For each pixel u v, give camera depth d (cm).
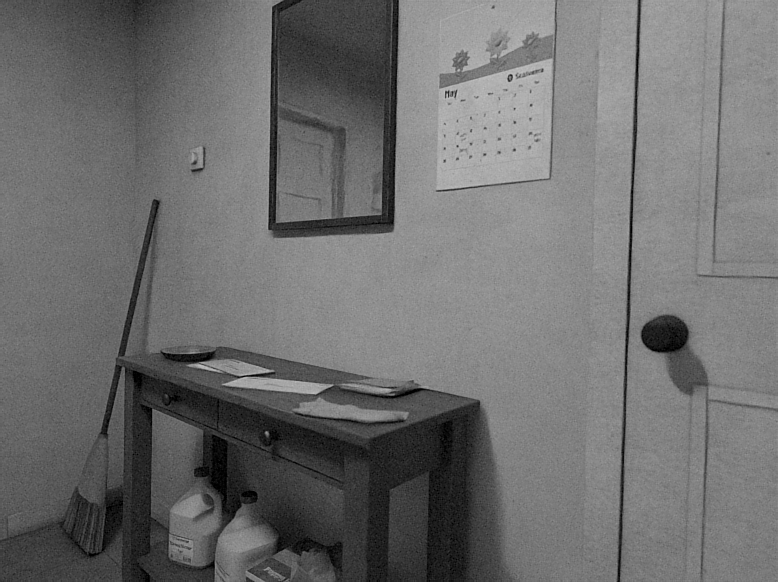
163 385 139.7
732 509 81.0
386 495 90.0
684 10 85.2
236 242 175.6
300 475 153.1
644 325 83.8
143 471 152.0
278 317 160.1
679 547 85.9
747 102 79.5
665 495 87.3
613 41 91.9
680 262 85.6
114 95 222.0
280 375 131.1
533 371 103.9
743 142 79.9
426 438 102.1
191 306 196.4
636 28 89.4
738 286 80.3
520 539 105.9
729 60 81.1
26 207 199.1
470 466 113.8
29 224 200.0
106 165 220.5
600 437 93.6
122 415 229.1
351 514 88.9
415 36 123.7
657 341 81.9
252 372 130.5
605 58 92.8
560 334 100.1
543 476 102.5
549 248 101.5
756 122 78.8
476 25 112.0
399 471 95.8
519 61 105.2
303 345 152.1
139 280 208.1
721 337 81.8
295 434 101.9
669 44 86.7
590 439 94.8
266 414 102.1
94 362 219.6
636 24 89.4
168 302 208.9
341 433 87.7
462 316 115.1
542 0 101.9
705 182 82.9
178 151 202.8
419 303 123.2
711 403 82.8
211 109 186.2
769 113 77.7
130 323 206.0
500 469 108.9
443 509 107.4
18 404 199.3
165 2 209.6
